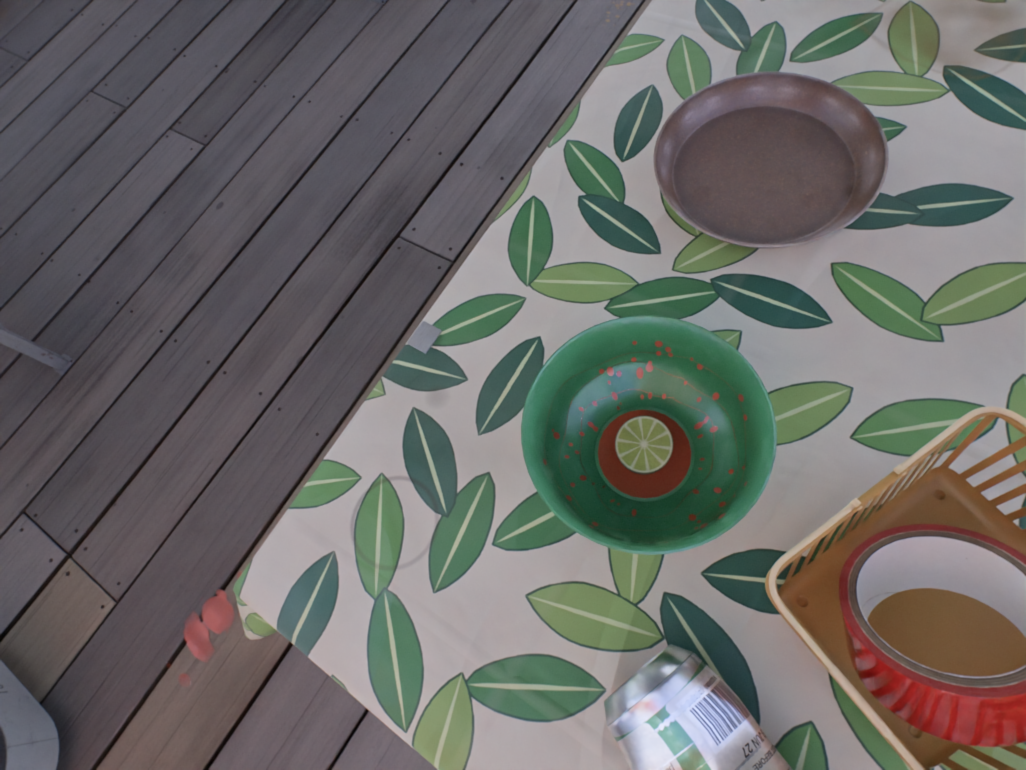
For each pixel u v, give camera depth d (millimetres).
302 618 457
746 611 402
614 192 553
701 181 532
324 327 1469
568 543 441
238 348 1493
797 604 394
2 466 1493
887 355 449
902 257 476
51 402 1542
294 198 1653
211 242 1648
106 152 1886
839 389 446
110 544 1351
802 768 364
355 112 1746
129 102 1962
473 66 1714
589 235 540
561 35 1695
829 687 377
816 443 434
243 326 1517
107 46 2106
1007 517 381
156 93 1953
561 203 560
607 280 519
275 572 476
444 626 435
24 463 1484
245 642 1207
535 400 423
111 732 1188
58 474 1452
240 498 1331
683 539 383
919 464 350
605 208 548
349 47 1851
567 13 1741
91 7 2221
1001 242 465
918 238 479
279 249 1593
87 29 2171
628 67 608
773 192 514
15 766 1078
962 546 334
